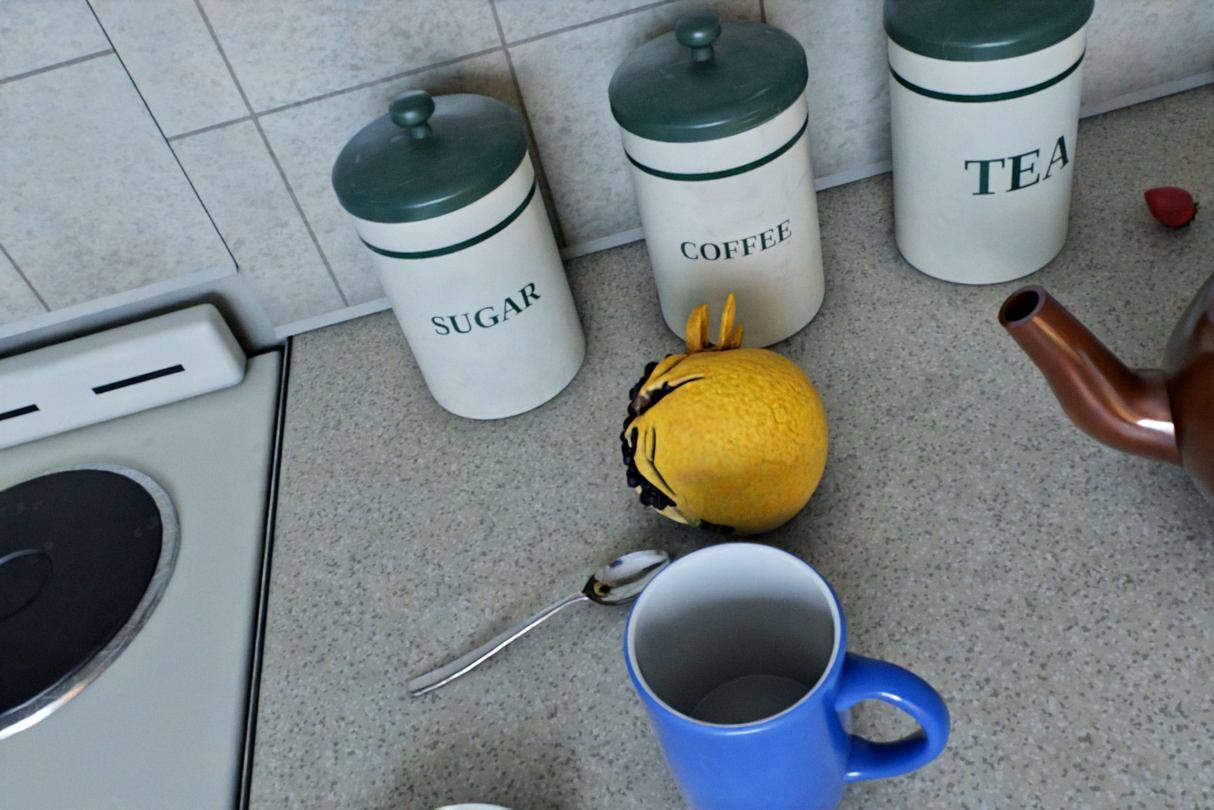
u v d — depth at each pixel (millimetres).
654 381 494
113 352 678
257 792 489
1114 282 607
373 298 726
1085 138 707
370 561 572
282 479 633
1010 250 608
